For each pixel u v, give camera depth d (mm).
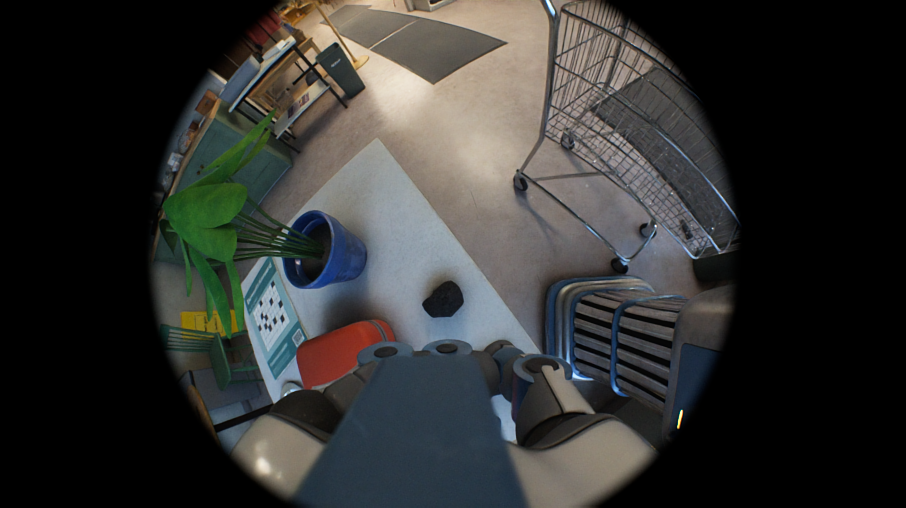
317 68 2173
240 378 1213
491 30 1422
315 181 1527
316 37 2801
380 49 1786
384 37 1862
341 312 367
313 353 274
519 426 52
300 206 1521
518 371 74
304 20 4302
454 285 290
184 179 953
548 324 803
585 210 953
